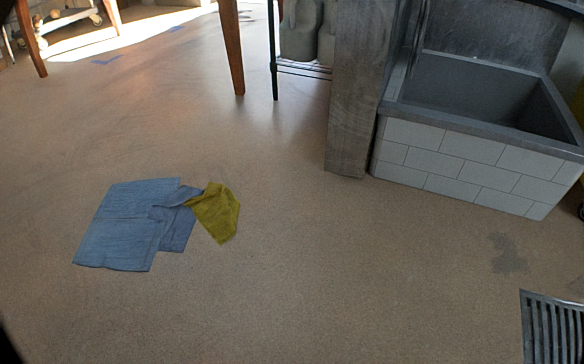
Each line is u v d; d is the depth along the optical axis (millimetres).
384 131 795
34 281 632
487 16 936
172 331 573
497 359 526
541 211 758
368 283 659
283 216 802
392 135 793
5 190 860
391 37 633
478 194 808
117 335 559
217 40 1898
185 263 692
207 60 1634
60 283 635
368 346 558
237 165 959
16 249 695
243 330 580
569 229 762
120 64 1630
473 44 1013
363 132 795
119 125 1140
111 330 566
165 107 1241
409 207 829
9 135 1106
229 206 811
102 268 673
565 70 930
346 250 723
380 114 777
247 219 793
